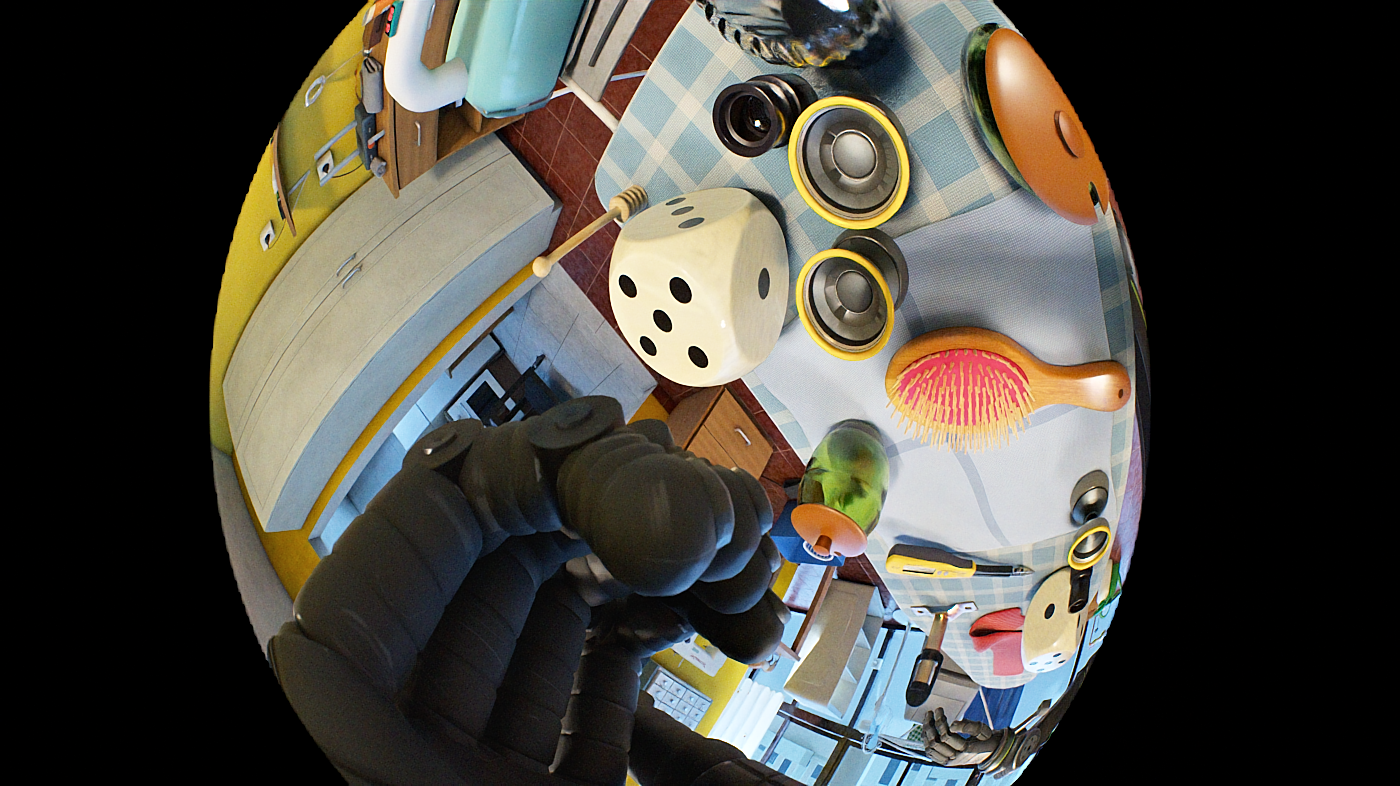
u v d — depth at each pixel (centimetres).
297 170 51.3
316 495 102.2
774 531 203.8
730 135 14.1
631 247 18.5
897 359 21.1
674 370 22.8
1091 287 8.6
